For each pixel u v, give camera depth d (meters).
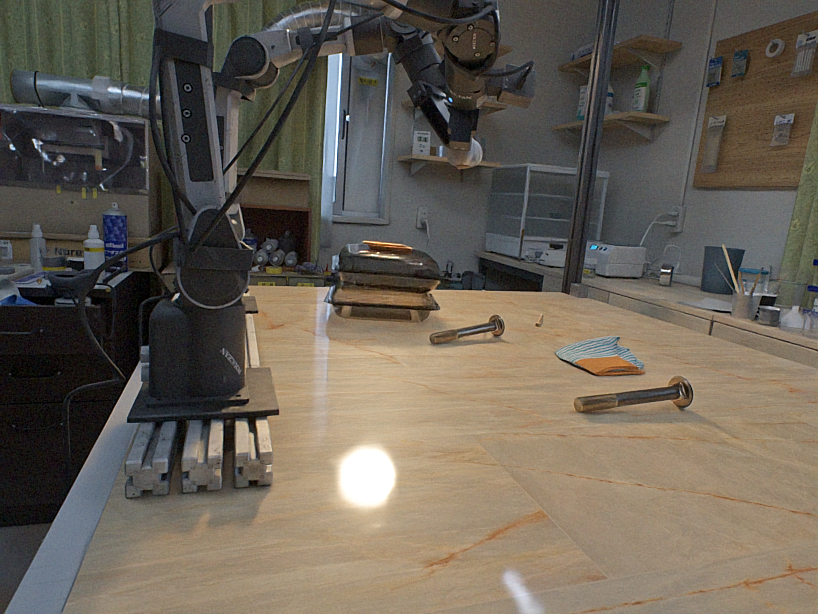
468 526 0.406
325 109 2.198
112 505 0.398
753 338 1.183
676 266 1.911
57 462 1.499
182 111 0.462
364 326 1.010
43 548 0.351
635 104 2.116
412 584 0.340
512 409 0.650
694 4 2.006
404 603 0.323
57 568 0.334
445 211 2.532
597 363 0.834
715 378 0.847
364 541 0.379
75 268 1.485
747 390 0.797
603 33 1.459
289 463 0.479
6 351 1.307
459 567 0.359
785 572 0.380
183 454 0.420
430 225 2.524
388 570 0.351
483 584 0.345
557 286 1.918
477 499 0.444
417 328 1.027
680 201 2.041
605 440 0.581
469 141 0.685
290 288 1.347
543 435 0.581
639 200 2.266
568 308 1.368
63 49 1.939
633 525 0.424
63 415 0.515
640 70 2.273
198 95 0.465
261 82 0.892
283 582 0.333
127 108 1.790
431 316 1.145
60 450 1.495
